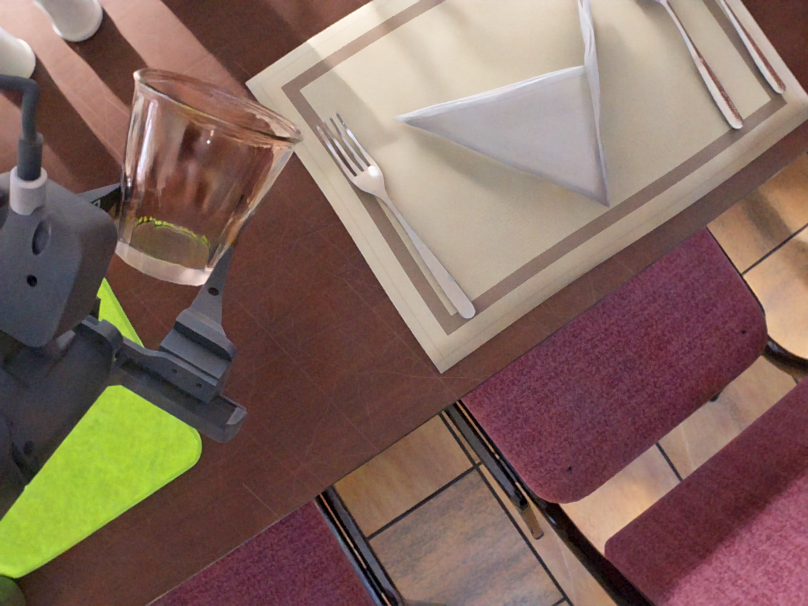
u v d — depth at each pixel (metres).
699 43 0.616
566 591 1.310
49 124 0.616
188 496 0.589
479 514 1.322
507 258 0.601
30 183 0.208
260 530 0.588
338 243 0.606
